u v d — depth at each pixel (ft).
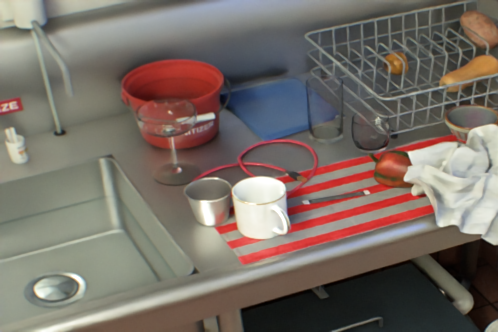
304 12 7.099
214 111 6.611
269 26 7.054
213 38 6.921
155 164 6.562
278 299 9.283
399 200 6.303
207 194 6.132
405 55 7.685
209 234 6.029
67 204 6.737
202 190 6.103
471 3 7.695
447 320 8.127
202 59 7.001
